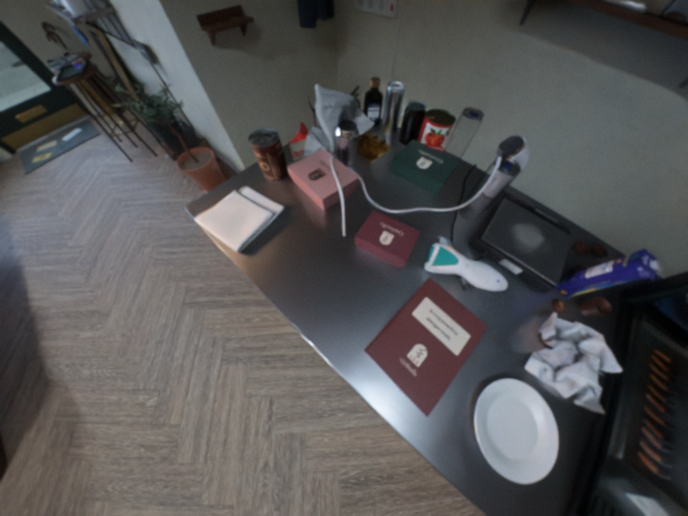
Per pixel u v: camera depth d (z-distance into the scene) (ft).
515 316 1.339
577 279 1.287
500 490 0.926
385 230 1.446
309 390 3.569
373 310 1.341
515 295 1.408
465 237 1.625
